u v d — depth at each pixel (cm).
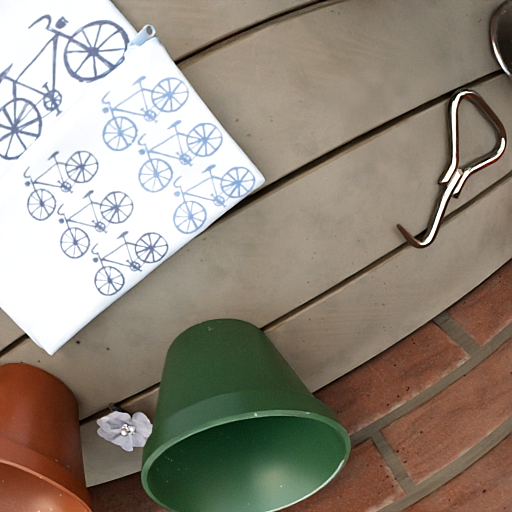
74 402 24.4
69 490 15.4
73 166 17.7
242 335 23.0
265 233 23.4
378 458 24.0
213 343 21.7
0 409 17.0
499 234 29.0
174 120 17.6
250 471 22.7
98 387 25.2
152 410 27.3
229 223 22.6
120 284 20.5
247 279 24.5
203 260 23.2
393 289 28.0
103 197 18.7
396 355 31.4
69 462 17.9
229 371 18.7
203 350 21.2
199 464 22.2
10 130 16.4
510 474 17.0
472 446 20.7
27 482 20.4
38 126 16.9
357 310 27.9
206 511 19.1
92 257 19.6
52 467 15.6
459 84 22.2
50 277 19.5
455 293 30.2
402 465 22.7
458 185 24.6
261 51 18.8
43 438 17.3
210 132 18.3
